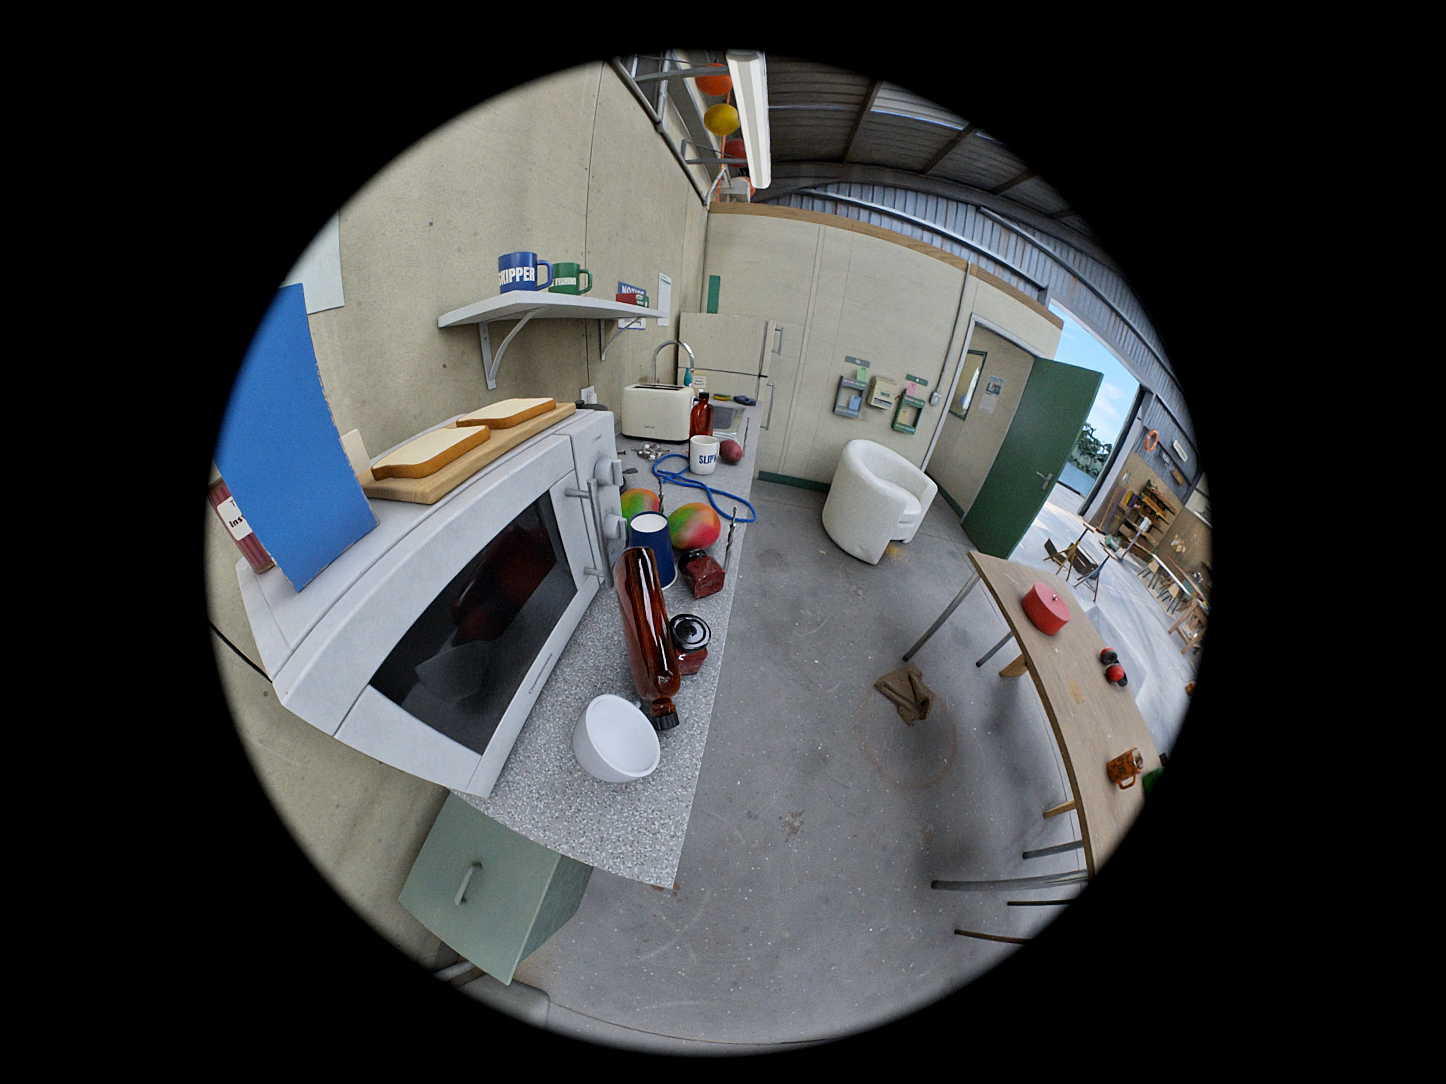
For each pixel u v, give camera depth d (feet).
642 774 0.764
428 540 0.506
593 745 0.726
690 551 1.629
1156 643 3.913
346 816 0.580
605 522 1.444
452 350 1.266
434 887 0.758
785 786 3.077
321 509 0.340
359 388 0.770
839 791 2.983
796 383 7.397
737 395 5.919
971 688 4.045
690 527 1.703
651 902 1.893
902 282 4.884
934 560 7.030
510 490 0.761
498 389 1.793
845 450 6.455
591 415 1.217
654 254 3.320
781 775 3.194
